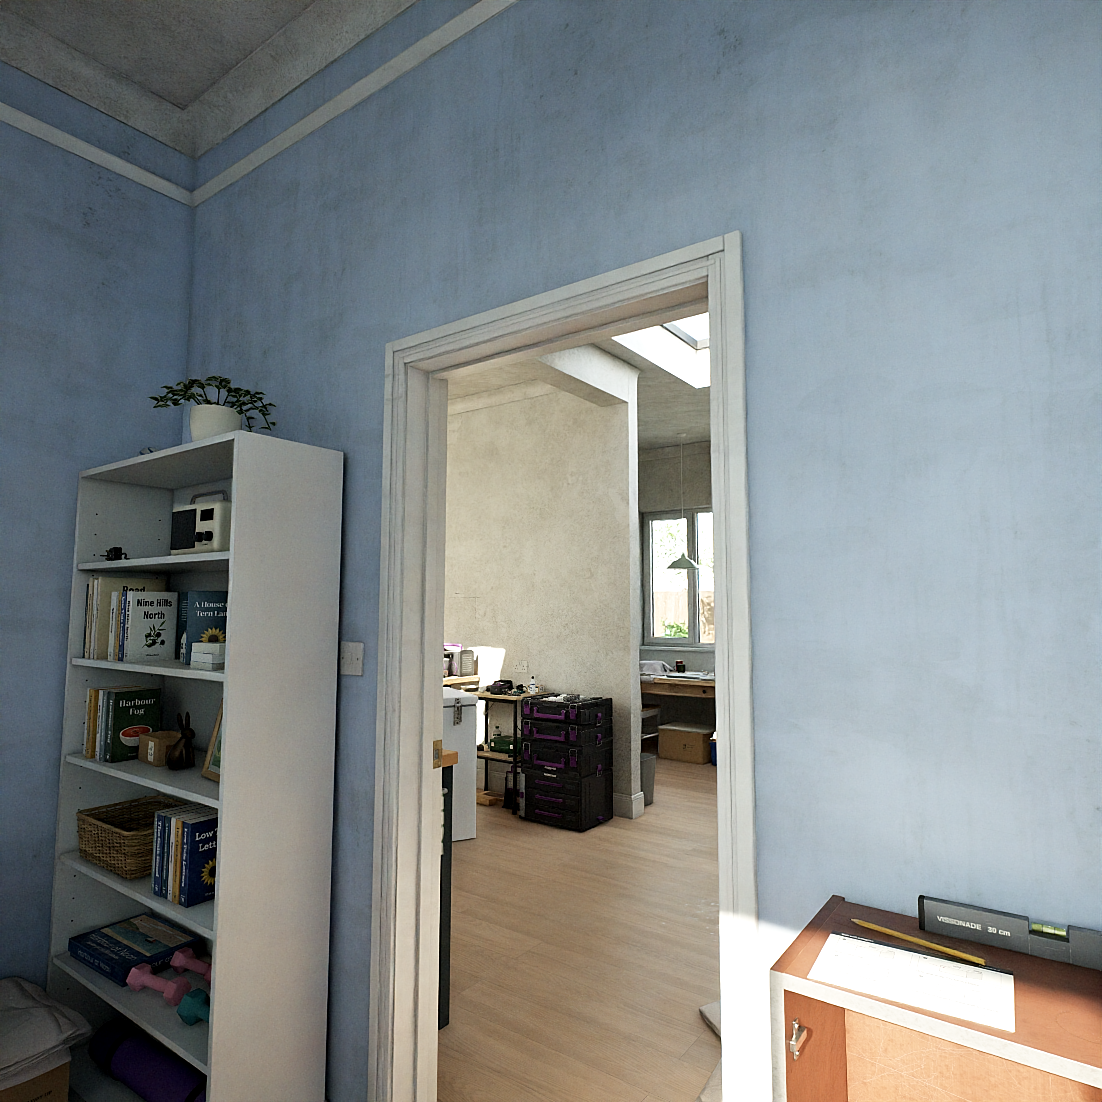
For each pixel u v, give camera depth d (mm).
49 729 2145
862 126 1206
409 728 1776
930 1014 787
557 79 1613
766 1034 1187
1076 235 1018
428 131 1861
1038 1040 740
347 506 1941
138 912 2273
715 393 1315
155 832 1841
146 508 2357
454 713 4296
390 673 1768
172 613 2114
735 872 1226
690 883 3620
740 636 1245
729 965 1217
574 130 1573
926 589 1096
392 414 1840
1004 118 1082
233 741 1637
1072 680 982
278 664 1739
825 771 1163
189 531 1962
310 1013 1759
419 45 1875
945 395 1101
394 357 1854
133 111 2418
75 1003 2120
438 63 1858
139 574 2329
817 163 1247
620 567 4939
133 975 1888
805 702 1190
